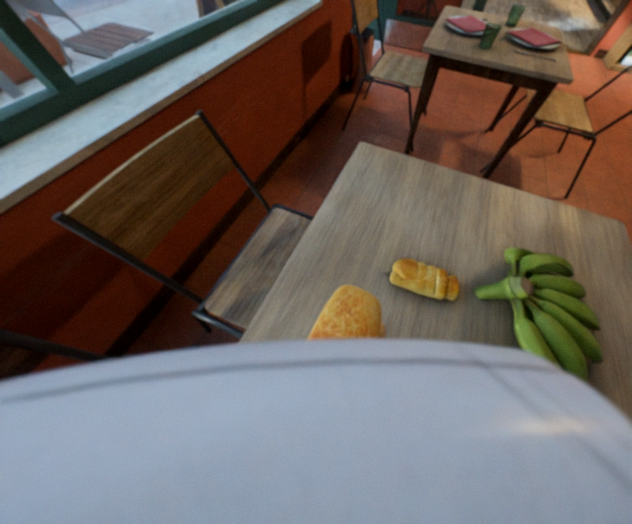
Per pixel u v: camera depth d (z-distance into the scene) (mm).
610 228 656
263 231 914
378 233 606
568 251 607
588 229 650
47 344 489
